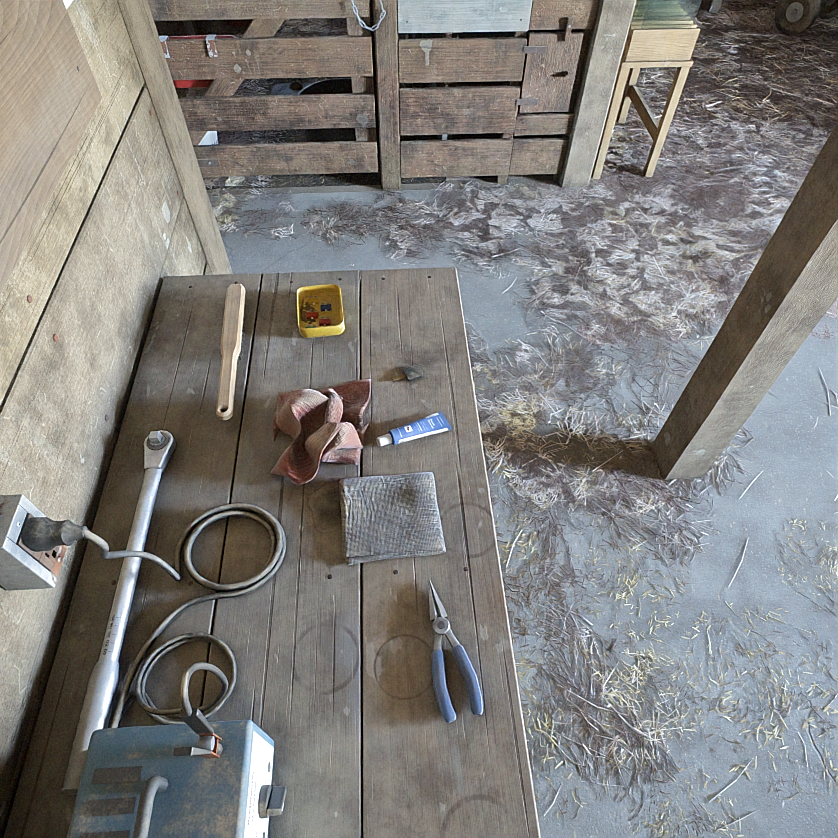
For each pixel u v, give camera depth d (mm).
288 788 641
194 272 1328
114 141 959
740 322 1439
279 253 2539
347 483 842
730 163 2961
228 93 2451
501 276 2460
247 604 758
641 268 2492
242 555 797
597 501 1845
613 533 1782
